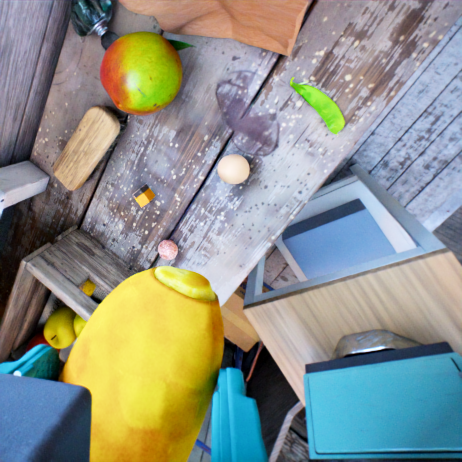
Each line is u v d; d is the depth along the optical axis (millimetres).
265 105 374
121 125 446
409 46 303
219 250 447
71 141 461
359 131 338
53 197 572
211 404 1218
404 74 310
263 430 1053
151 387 123
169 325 135
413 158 1018
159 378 124
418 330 530
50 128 534
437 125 971
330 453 422
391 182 1060
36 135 605
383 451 389
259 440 91
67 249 496
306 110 356
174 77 323
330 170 360
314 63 341
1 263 695
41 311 654
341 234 937
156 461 118
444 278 495
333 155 355
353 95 333
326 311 591
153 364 127
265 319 651
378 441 400
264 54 361
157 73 305
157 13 276
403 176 1041
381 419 420
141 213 493
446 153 978
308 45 340
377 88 322
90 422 65
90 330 151
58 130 527
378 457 388
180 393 124
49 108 525
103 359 136
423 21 294
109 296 165
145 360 128
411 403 417
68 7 490
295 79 353
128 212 504
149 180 471
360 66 324
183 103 418
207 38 385
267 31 253
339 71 333
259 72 368
